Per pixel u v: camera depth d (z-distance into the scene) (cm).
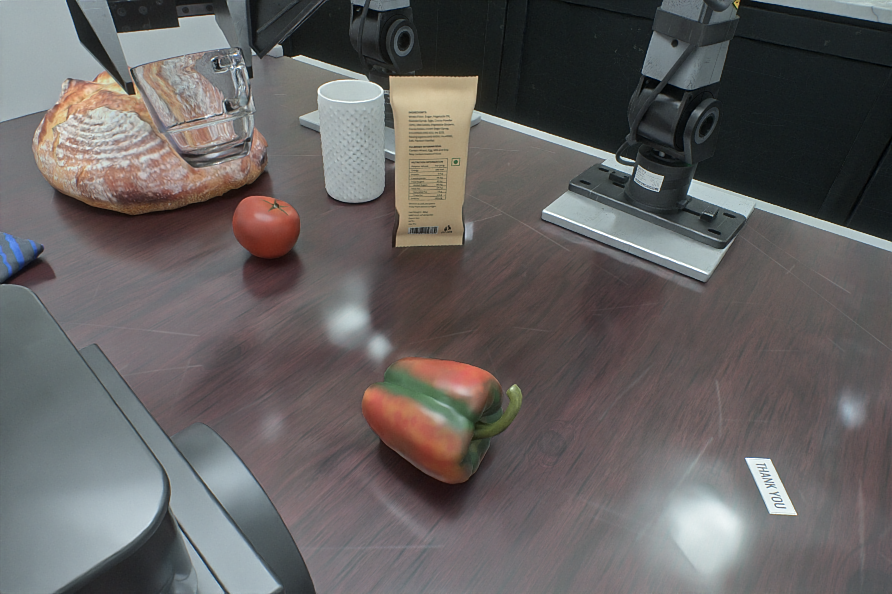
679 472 41.3
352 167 65.0
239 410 43.7
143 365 46.7
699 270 59.0
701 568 35.9
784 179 163.3
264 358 48.0
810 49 144.5
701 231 62.8
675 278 59.7
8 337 13.4
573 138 195.3
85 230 61.2
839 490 40.8
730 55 156.6
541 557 36.0
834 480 41.4
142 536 9.9
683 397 46.9
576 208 67.4
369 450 41.5
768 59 152.0
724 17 52.5
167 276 55.8
